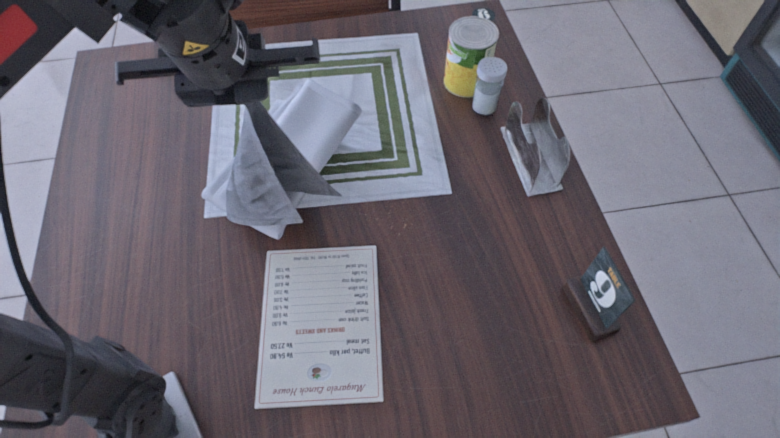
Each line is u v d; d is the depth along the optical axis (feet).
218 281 2.255
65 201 2.485
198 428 1.916
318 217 2.428
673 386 2.005
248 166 1.945
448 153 2.628
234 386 2.015
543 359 2.065
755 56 5.593
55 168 2.592
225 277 2.265
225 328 2.141
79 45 6.807
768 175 5.609
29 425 1.251
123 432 1.679
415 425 1.935
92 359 1.363
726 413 4.299
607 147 5.829
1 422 1.168
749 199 5.443
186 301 2.206
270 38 3.108
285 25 3.171
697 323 4.719
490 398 1.986
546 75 6.450
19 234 5.265
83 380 1.344
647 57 6.618
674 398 1.981
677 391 1.995
